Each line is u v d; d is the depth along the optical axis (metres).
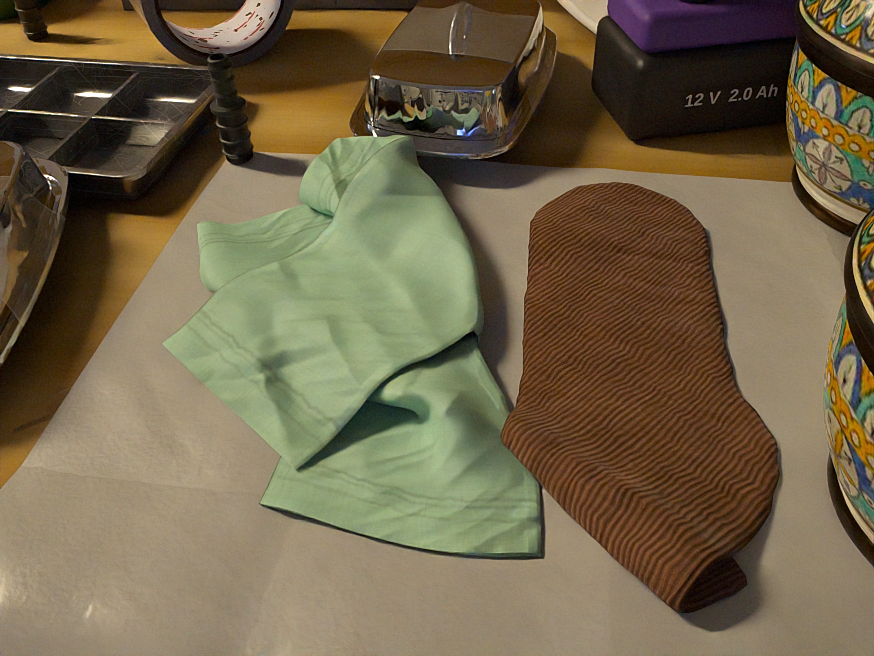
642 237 0.393
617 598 0.256
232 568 0.267
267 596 0.260
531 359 0.337
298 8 0.631
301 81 0.539
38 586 0.260
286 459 0.300
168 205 0.436
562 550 0.273
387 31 0.595
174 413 0.324
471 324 0.337
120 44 0.594
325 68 0.553
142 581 0.262
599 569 0.265
